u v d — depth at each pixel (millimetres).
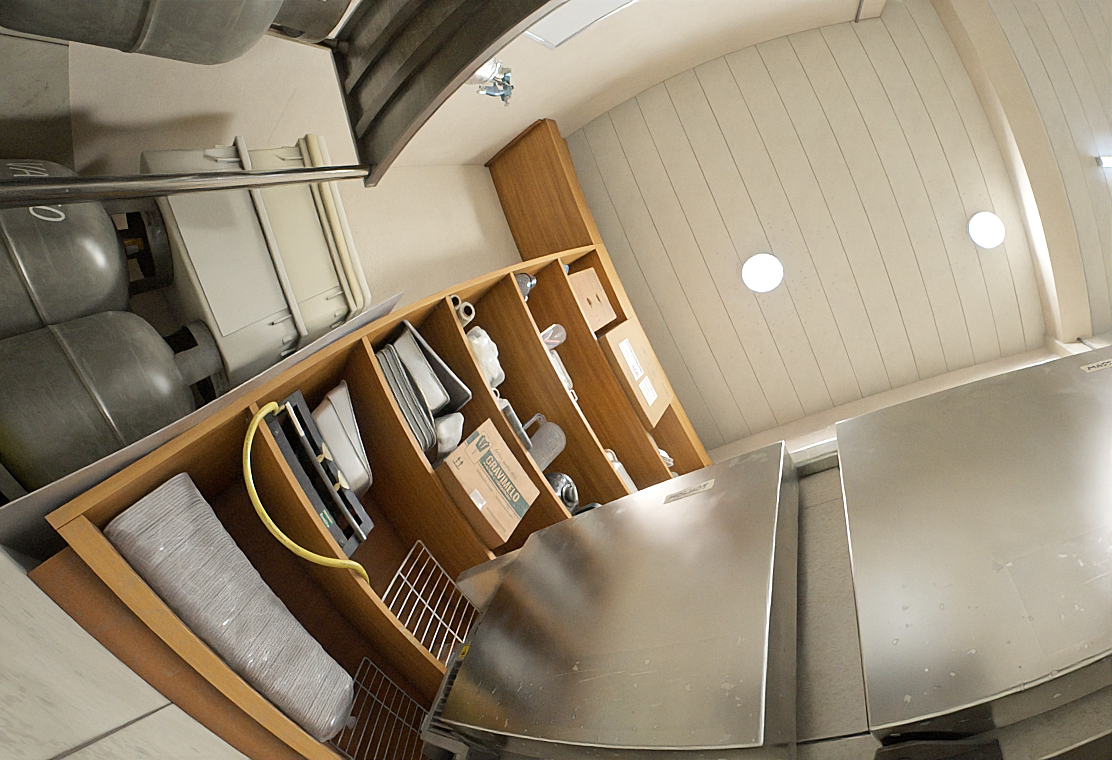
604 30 780
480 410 1064
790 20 1253
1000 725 229
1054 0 1058
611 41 891
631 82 1398
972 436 404
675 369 2735
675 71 1495
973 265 2405
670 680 284
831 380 2841
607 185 1958
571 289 1573
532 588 457
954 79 1638
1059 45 1324
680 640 315
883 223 2259
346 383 565
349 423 533
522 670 335
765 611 315
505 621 417
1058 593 239
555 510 1298
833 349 2720
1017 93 1491
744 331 2624
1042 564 261
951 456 390
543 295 1563
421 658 597
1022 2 1132
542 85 948
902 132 1900
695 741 236
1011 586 258
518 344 1322
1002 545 288
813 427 2808
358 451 561
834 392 2890
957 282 2474
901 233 2296
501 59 591
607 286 1945
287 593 373
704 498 481
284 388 299
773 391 2868
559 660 334
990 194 2120
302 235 279
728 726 240
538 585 458
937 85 1677
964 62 1529
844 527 471
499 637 394
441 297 809
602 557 456
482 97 738
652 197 2060
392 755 527
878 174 2073
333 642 490
